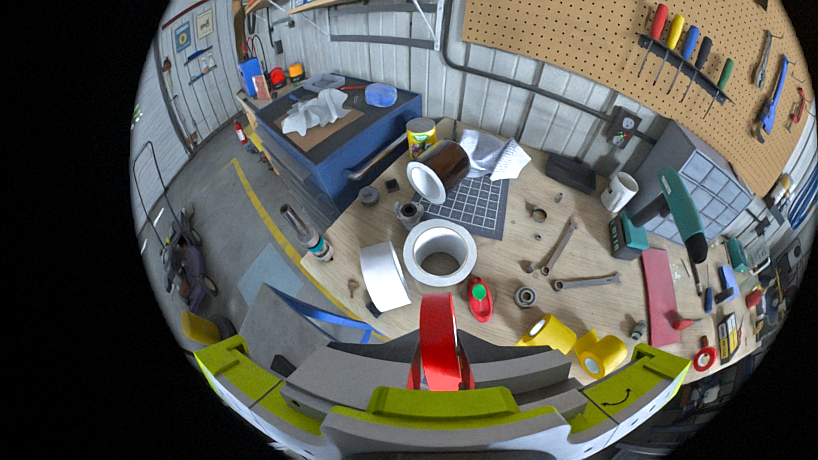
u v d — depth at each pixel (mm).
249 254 799
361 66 750
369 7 555
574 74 484
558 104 558
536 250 401
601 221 479
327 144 454
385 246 266
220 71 1227
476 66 583
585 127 560
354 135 497
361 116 568
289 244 995
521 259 382
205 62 854
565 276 360
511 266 369
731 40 161
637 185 465
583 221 473
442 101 713
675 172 294
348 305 257
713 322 193
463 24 491
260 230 967
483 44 510
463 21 506
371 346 58
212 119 1354
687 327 221
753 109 192
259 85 646
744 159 276
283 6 659
